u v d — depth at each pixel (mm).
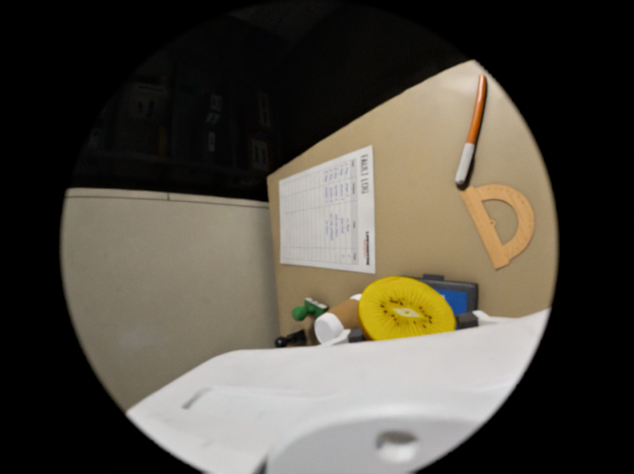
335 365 74
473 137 234
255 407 62
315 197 461
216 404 67
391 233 335
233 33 1526
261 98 1642
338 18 1286
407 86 999
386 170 337
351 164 386
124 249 411
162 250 460
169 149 1201
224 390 75
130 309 406
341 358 79
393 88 1057
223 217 560
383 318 114
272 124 1677
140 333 413
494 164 227
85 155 864
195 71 1649
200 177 1640
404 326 111
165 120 1390
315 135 1520
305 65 1569
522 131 197
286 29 1406
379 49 1090
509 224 220
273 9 1206
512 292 219
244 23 1399
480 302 245
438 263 284
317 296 469
